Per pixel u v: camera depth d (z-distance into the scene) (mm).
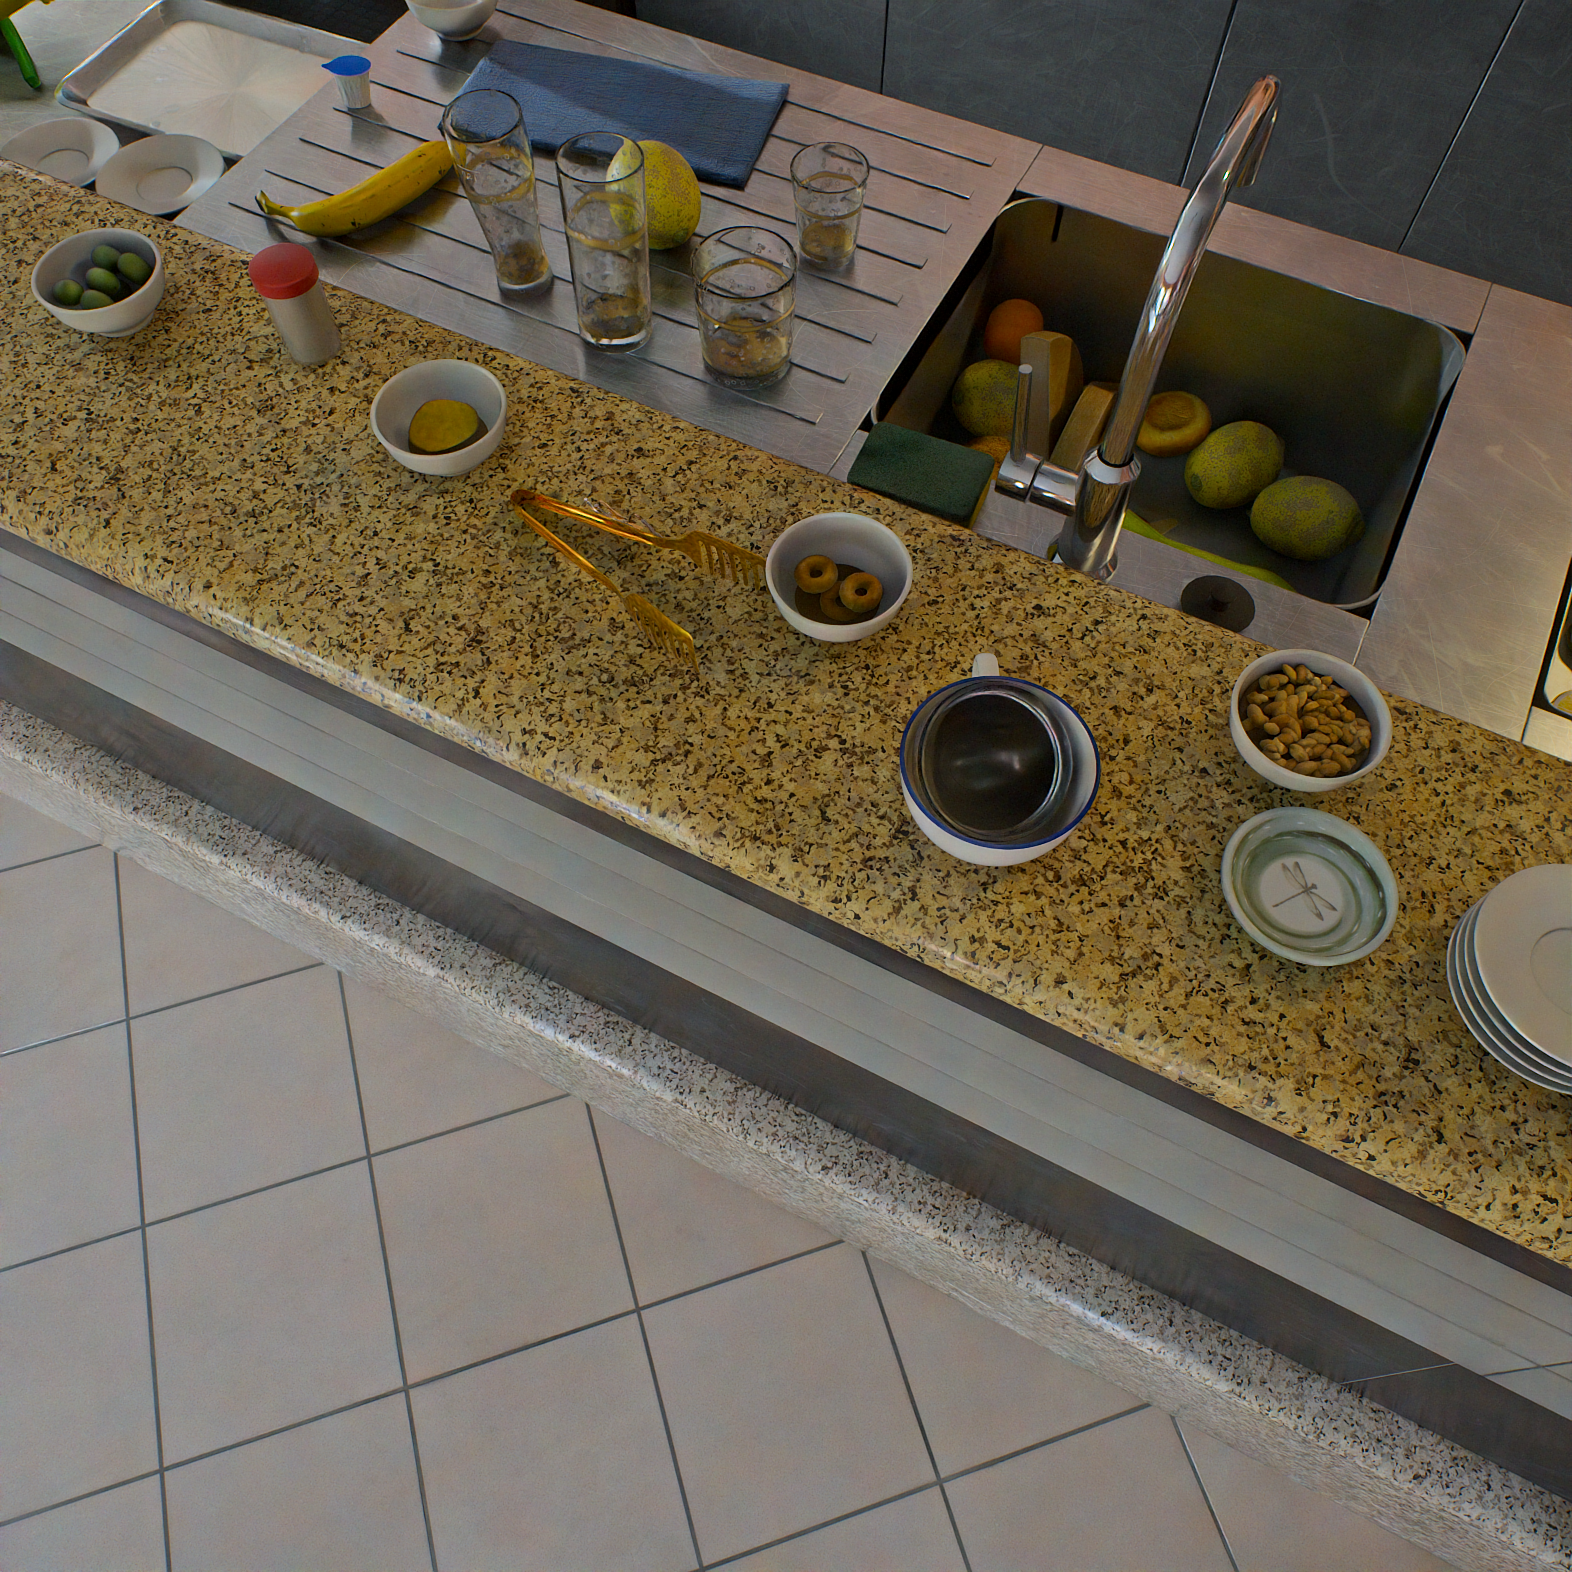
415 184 1086
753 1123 1347
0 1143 1751
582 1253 1679
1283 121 2135
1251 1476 1552
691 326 1032
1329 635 885
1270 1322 1165
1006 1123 1014
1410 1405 1167
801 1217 1694
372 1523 1532
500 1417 1586
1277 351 1122
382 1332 1634
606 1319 1641
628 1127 1759
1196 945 711
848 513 806
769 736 777
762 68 1200
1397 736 775
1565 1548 1159
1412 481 998
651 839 850
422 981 1615
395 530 856
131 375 926
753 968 1001
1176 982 700
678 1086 1366
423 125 1161
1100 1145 950
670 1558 1513
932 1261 1512
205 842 1509
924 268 1066
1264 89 726
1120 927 716
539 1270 1669
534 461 885
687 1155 1725
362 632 815
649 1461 1562
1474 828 745
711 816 752
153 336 945
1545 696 864
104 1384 1606
